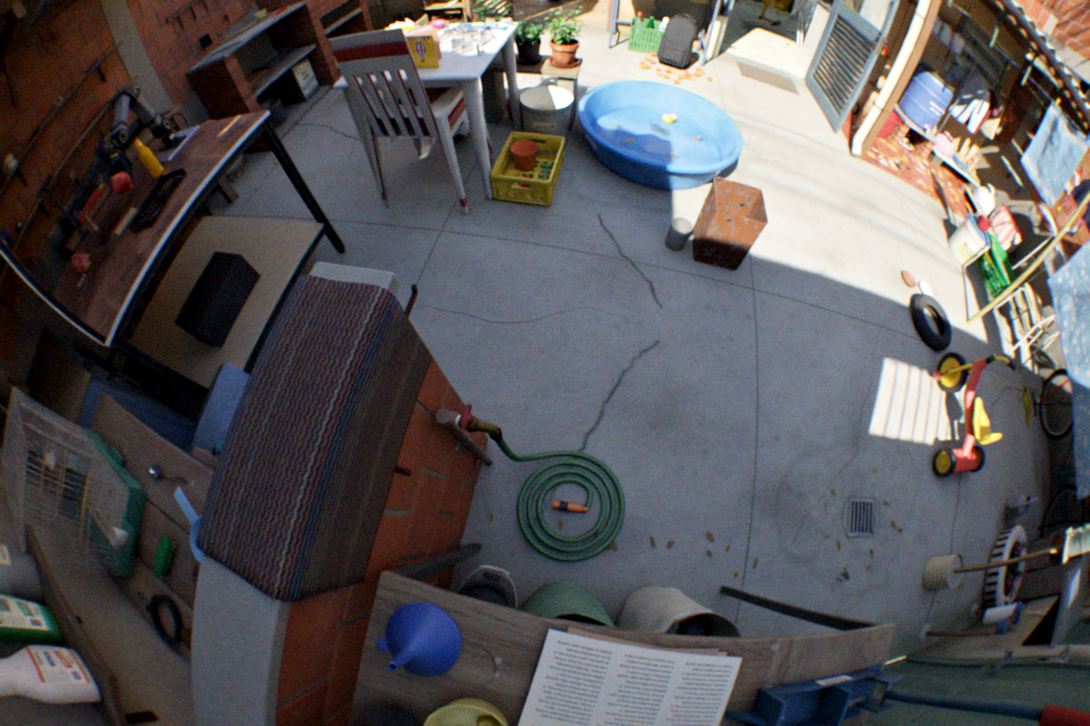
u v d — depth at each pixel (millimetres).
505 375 1474
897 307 1609
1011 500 995
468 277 1669
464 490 1133
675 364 1485
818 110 2483
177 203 823
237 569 300
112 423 563
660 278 1660
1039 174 615
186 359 1261
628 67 2566
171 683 270
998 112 1201
